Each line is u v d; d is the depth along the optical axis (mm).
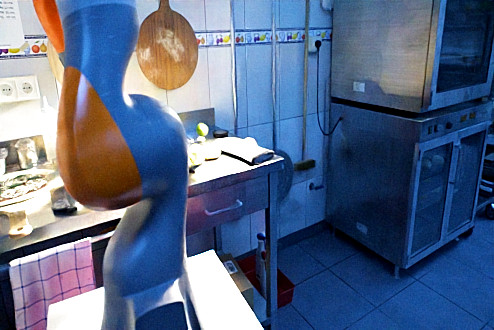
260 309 1607
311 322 1841
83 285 982
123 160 542
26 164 1362
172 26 1662
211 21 1814
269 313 1568
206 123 1888
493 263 2241
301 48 2183
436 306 1913
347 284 2108
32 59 1422
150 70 1645
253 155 1329
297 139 2328
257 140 2144
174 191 645
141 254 620
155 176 589
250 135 2107
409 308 1907
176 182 641
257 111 2098
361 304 1948
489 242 2462
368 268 2241
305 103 2230
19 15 1366
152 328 586
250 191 1321
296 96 2243
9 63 1383
